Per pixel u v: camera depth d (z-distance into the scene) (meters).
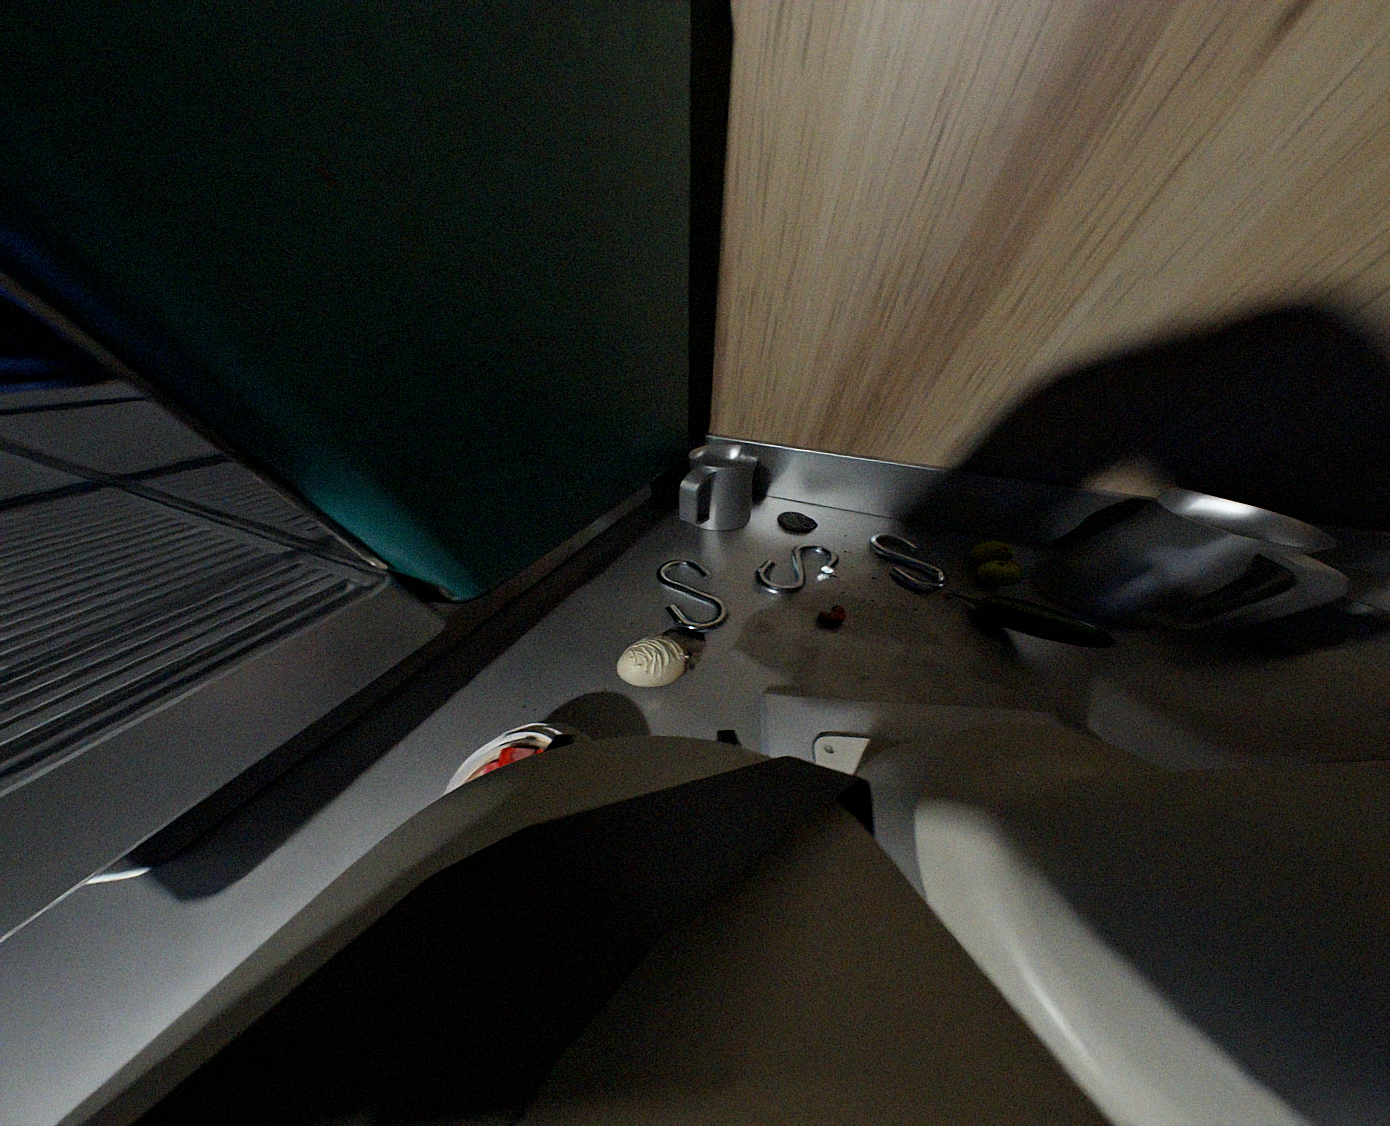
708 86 0.219
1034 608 0.247
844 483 0.399
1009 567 0.300
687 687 0.222
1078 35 0.170
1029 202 0.213
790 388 0.349
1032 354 0.267
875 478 0.381
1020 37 0.175
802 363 0.327
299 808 0.162
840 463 0.381
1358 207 0.180
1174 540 0.236
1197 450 0.280
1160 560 0.244
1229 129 0.175
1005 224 0.223
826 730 0.188
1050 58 0.176
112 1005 0.116
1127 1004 0.065
